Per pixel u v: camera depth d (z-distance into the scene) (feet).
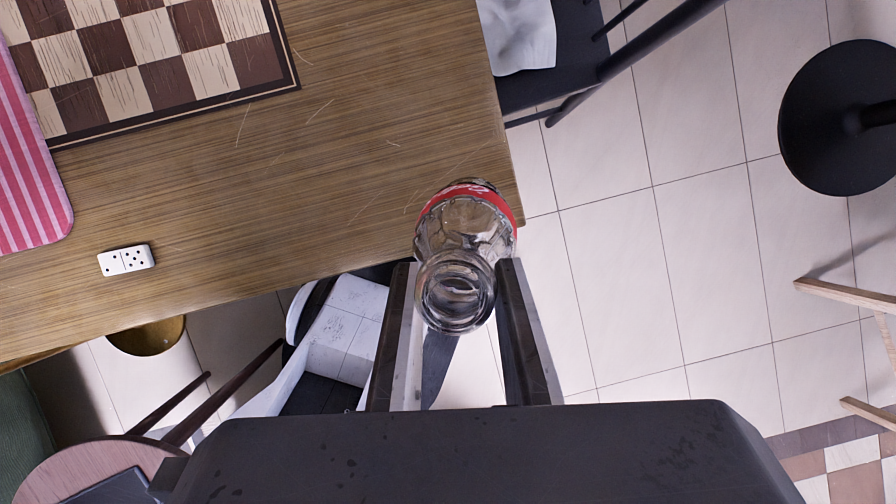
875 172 3.707
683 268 3.803
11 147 1.128
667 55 3.522
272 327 3.719
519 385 0.267
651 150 3.634
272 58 1.136
